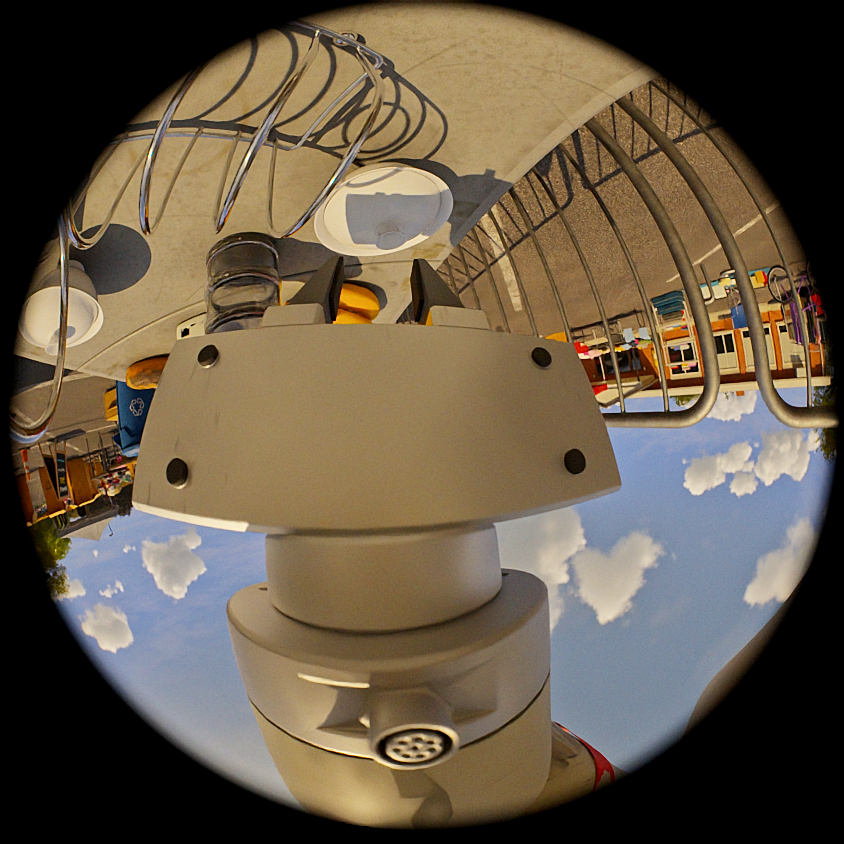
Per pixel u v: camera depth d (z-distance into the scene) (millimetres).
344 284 298
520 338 68
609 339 471
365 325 60
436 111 80
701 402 285
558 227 1266
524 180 817
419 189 118
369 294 331
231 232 136
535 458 52
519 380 60
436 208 141
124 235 56
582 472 52
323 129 78
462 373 58
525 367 63
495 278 2129
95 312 64
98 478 1712
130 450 1038
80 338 60
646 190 222
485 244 1471
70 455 1512
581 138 465
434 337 61
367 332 59
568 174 729
